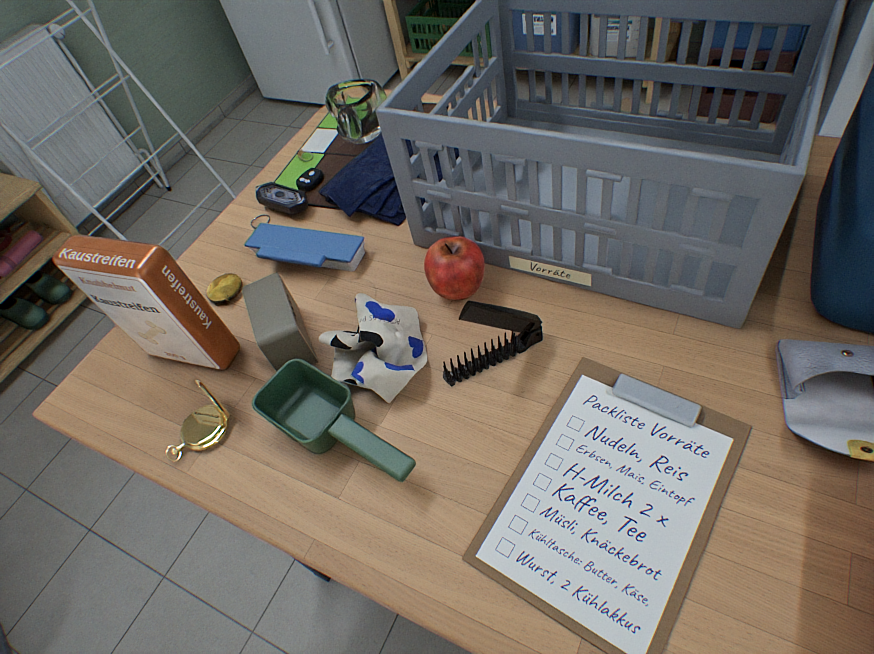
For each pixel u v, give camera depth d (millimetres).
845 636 408
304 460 576
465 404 582
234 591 1365
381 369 576
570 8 700
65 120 2066
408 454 559
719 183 463
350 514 532
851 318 544
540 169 781
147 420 643
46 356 1987
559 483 510
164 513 1527
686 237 522
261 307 620
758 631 419
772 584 436
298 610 1311
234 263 785
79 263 554
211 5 2588
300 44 2411
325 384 598
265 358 669
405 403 596
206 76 2663
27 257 1936
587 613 443
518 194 757
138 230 2354
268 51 2526
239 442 603
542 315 635
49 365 1956
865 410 503
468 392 591
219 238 825
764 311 587
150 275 536
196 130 2681
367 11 2407
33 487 1655
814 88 493
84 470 1660
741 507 474
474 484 528
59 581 1460
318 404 611
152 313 583
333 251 721
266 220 832
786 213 454
